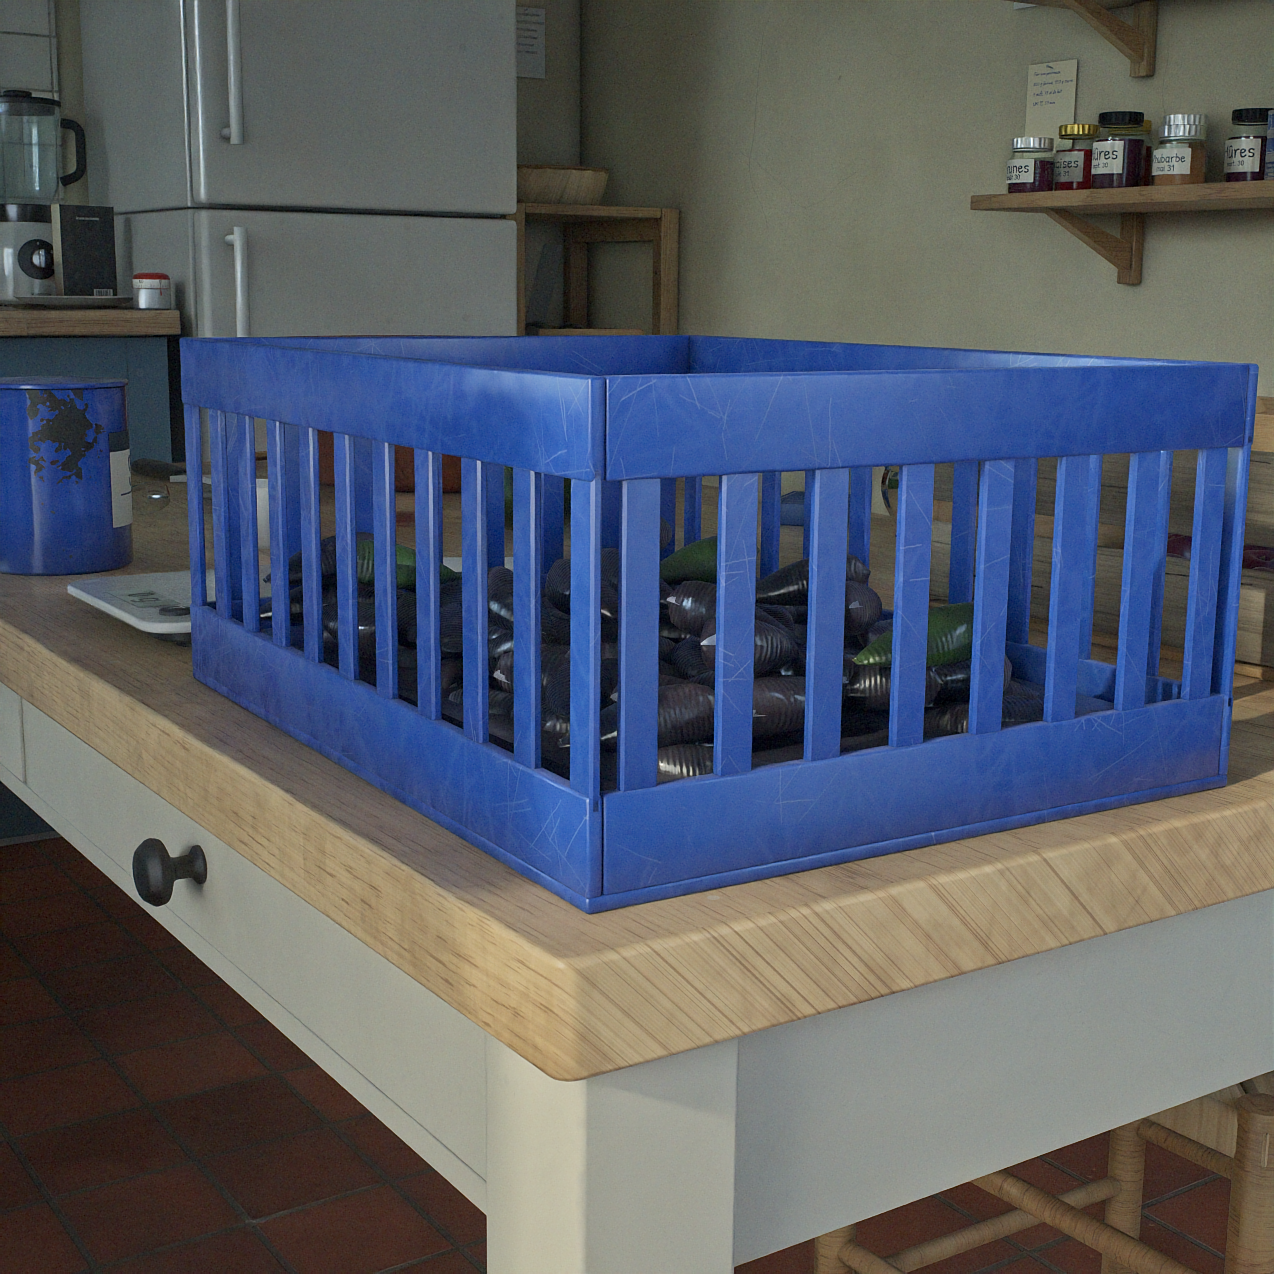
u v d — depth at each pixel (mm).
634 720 562
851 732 686
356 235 3076
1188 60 2646
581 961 529
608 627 798
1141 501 666
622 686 558
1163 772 697
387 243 3111
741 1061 624
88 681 903
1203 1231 1844
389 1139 2022
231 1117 2072
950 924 614
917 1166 684
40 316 2845
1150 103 2711
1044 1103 720
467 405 603
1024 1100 712
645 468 547
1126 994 737
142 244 3180
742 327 3616
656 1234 586
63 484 1192
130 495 1245
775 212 3491
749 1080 627
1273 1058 804
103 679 892
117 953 2573
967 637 677
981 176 3020
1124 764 685
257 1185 1916
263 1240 1806
